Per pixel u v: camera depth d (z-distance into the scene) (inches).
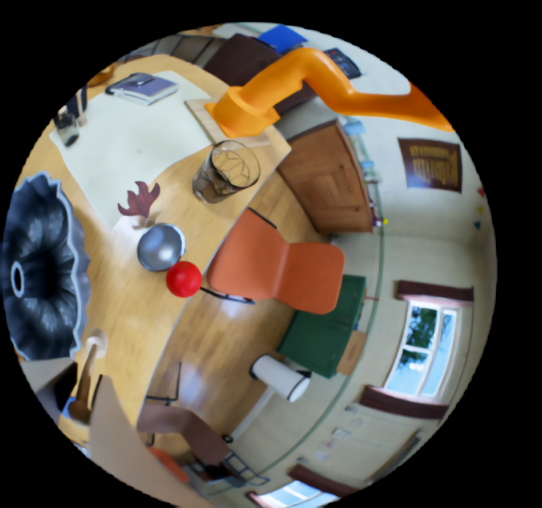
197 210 9.35
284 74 2.81
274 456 30.44
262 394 64.02
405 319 37.22
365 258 68.22
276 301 59.40
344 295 53.92
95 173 4.09
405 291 40.15
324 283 26.12
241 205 11.54
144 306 7.68
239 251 25.13
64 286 3.51
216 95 7.47
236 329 47.97
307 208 62.81
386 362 34.67
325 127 25.49
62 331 2.98
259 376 50.88
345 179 38.34
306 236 69.59
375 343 43.76
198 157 8.57
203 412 40.81
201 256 9.96
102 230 5.49
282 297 30.54
